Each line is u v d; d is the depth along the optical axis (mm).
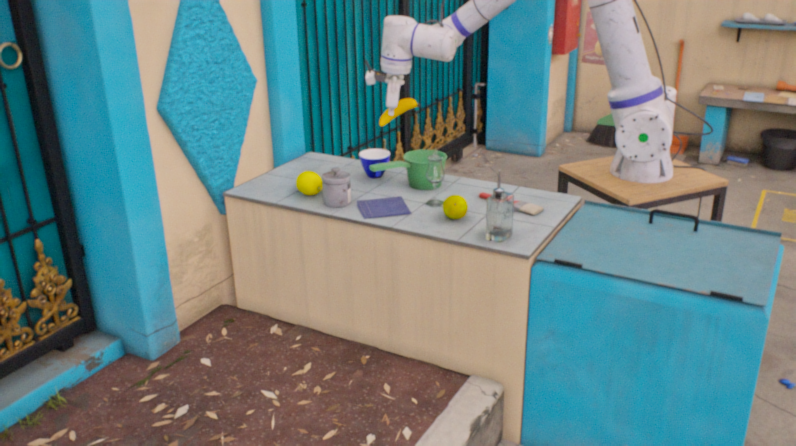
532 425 2105
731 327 1727
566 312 1924
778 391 2687
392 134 4248
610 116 5302
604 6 2128
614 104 2225
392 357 2224
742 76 5027
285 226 2294
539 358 2014
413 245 2084
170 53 2128
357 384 2104
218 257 2479
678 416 1874
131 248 2086
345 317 2307
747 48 4953
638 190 2369
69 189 2126
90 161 2037
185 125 2195
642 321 1830
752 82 5011
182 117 2183
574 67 5501
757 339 1708
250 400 2044
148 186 2092
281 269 2368
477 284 2027
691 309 1759
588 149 5307
